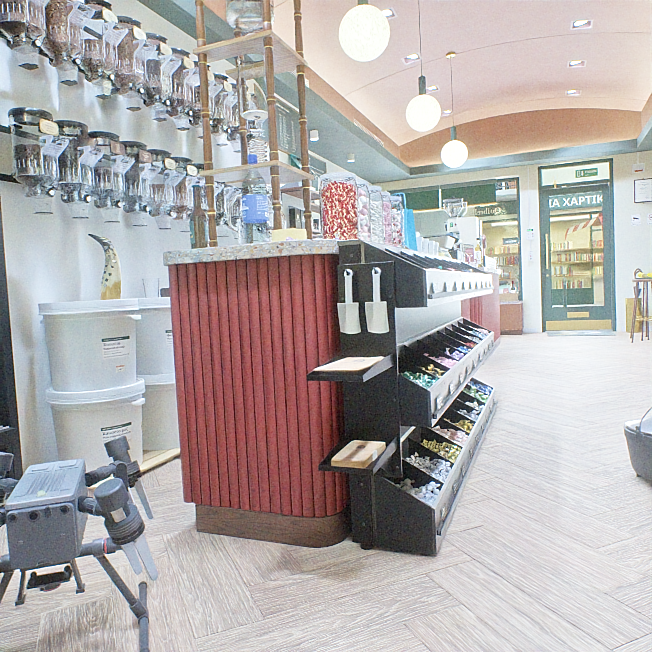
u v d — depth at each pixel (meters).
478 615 1.332
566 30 5.456
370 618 1.343
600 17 5.126
